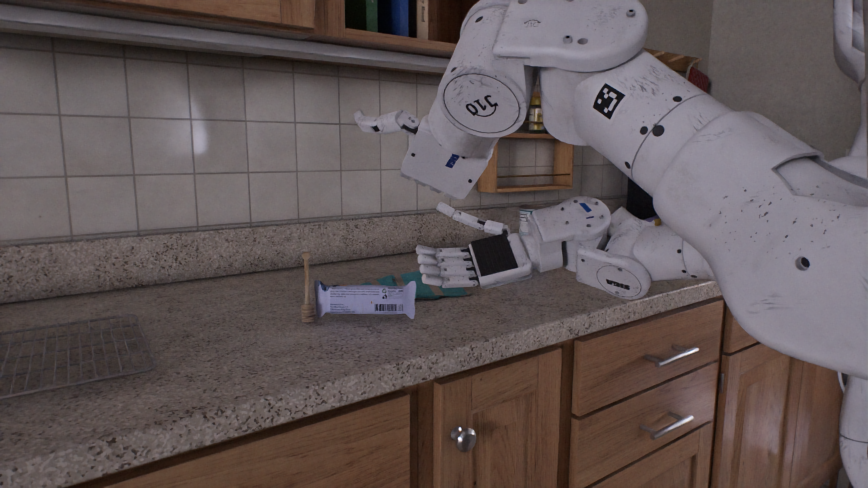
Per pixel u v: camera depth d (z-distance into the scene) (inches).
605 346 39.15
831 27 71.82
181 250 43.33
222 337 30.83
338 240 51.20
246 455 24.53
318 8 35.89
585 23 15.63
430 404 31.42
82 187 39.39
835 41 24.34
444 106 18.40
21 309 36.03
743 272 12.02
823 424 67.42
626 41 14.91
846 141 71.57
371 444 28.41
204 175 44.09
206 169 44.13
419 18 43.35
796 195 11.27
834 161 23.03
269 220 47.66
